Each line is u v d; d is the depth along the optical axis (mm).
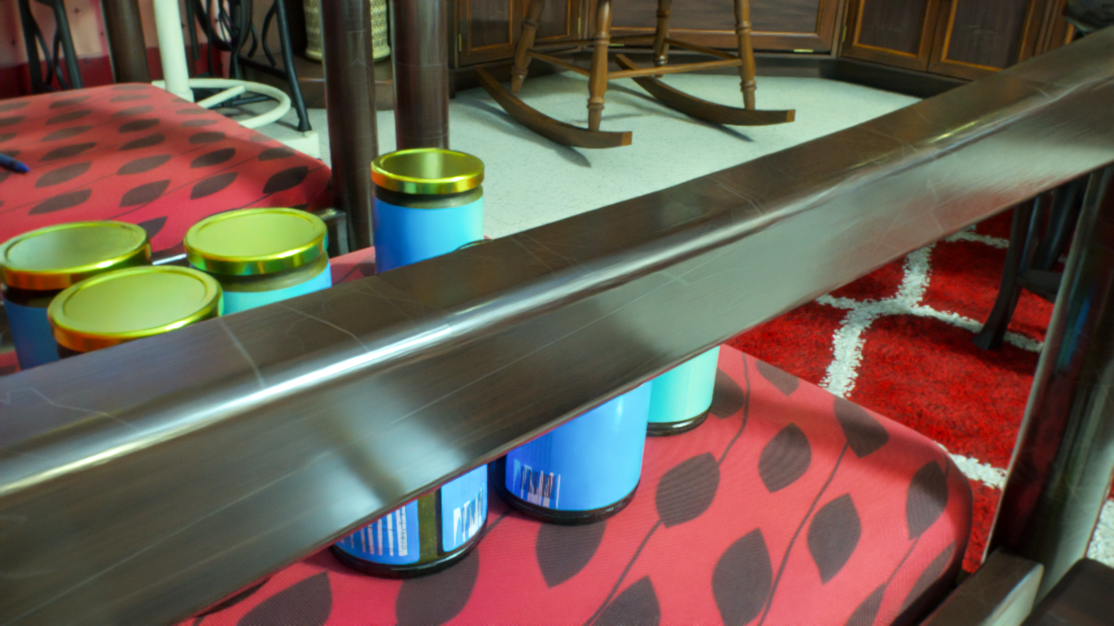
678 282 180
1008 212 2084
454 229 615
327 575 408
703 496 471
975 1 2806
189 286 452
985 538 1102
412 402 143
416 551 399
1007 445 1276
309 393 130
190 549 125
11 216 801
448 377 147
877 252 234
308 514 137
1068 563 493
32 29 2326
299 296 149
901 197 233
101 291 444
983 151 257
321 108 2758
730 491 477
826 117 2809
